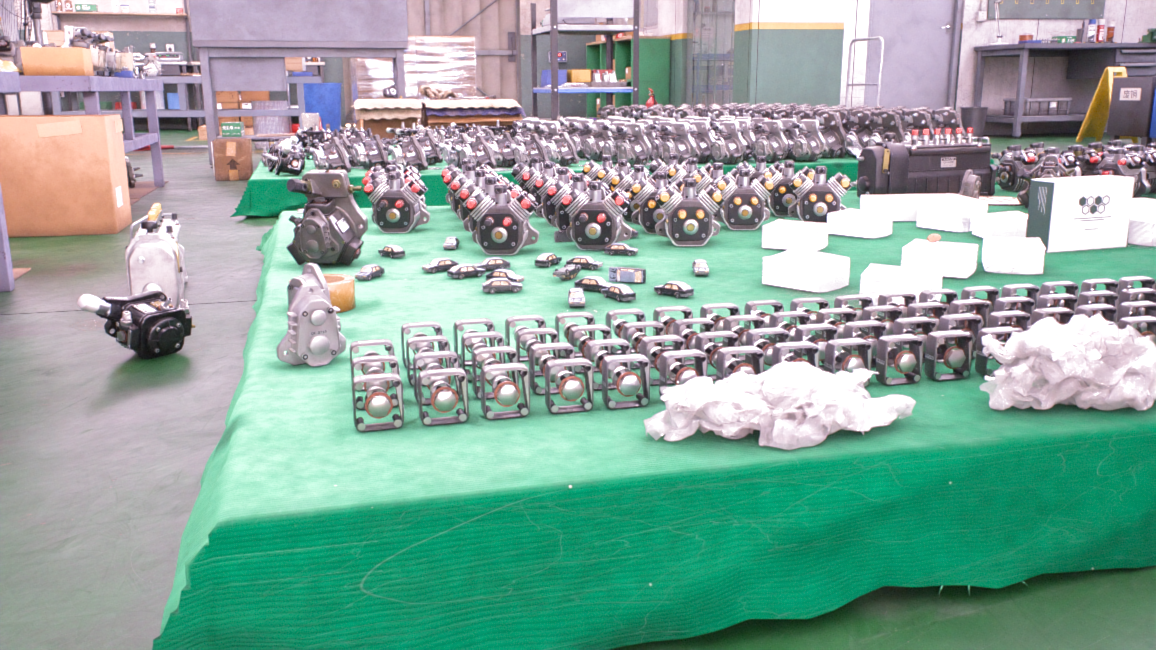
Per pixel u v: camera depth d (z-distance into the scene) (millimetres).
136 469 1365
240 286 2619
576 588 904
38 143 3457
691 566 917
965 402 1143
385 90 6401
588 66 12837
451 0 13676
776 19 9123
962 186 2931
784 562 946
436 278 1912
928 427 1060
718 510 942
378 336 1468
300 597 844
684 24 10757
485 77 14013
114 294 2528
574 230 2206
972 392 1181
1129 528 1047
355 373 1277
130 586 1045
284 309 1650
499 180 2526
